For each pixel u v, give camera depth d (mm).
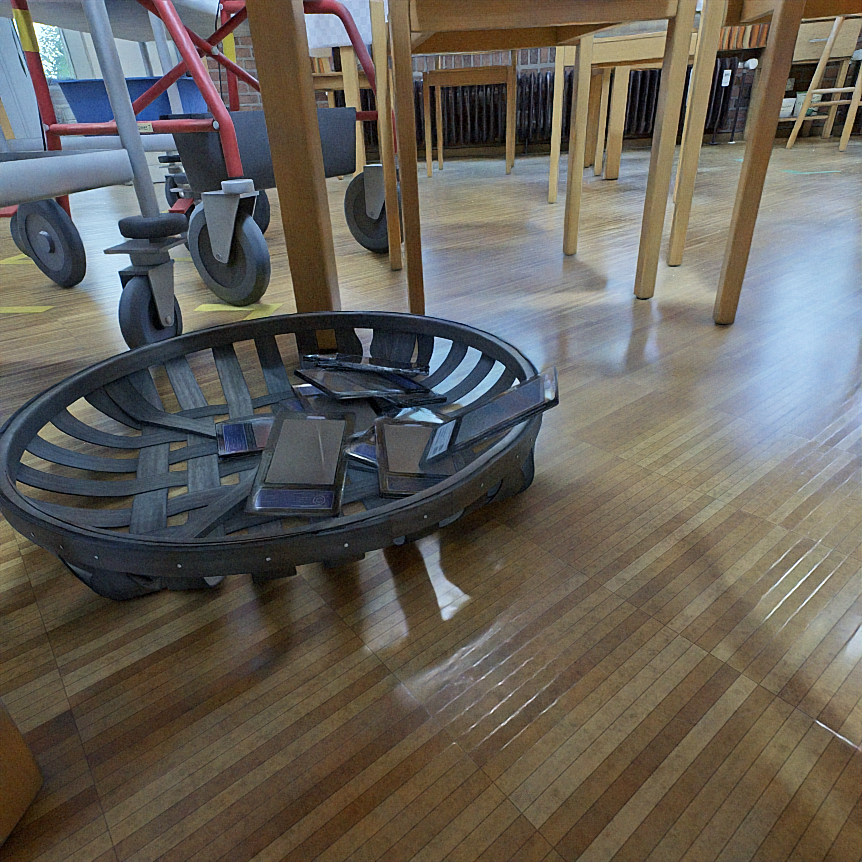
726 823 290
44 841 299
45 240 1258
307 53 738
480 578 444
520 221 1787
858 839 283
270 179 1139
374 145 4030
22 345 976
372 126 3974
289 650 394
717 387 713
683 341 851
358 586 443
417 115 3925
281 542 373
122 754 336
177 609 432
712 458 575
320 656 388
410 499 407
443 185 2712
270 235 1782
